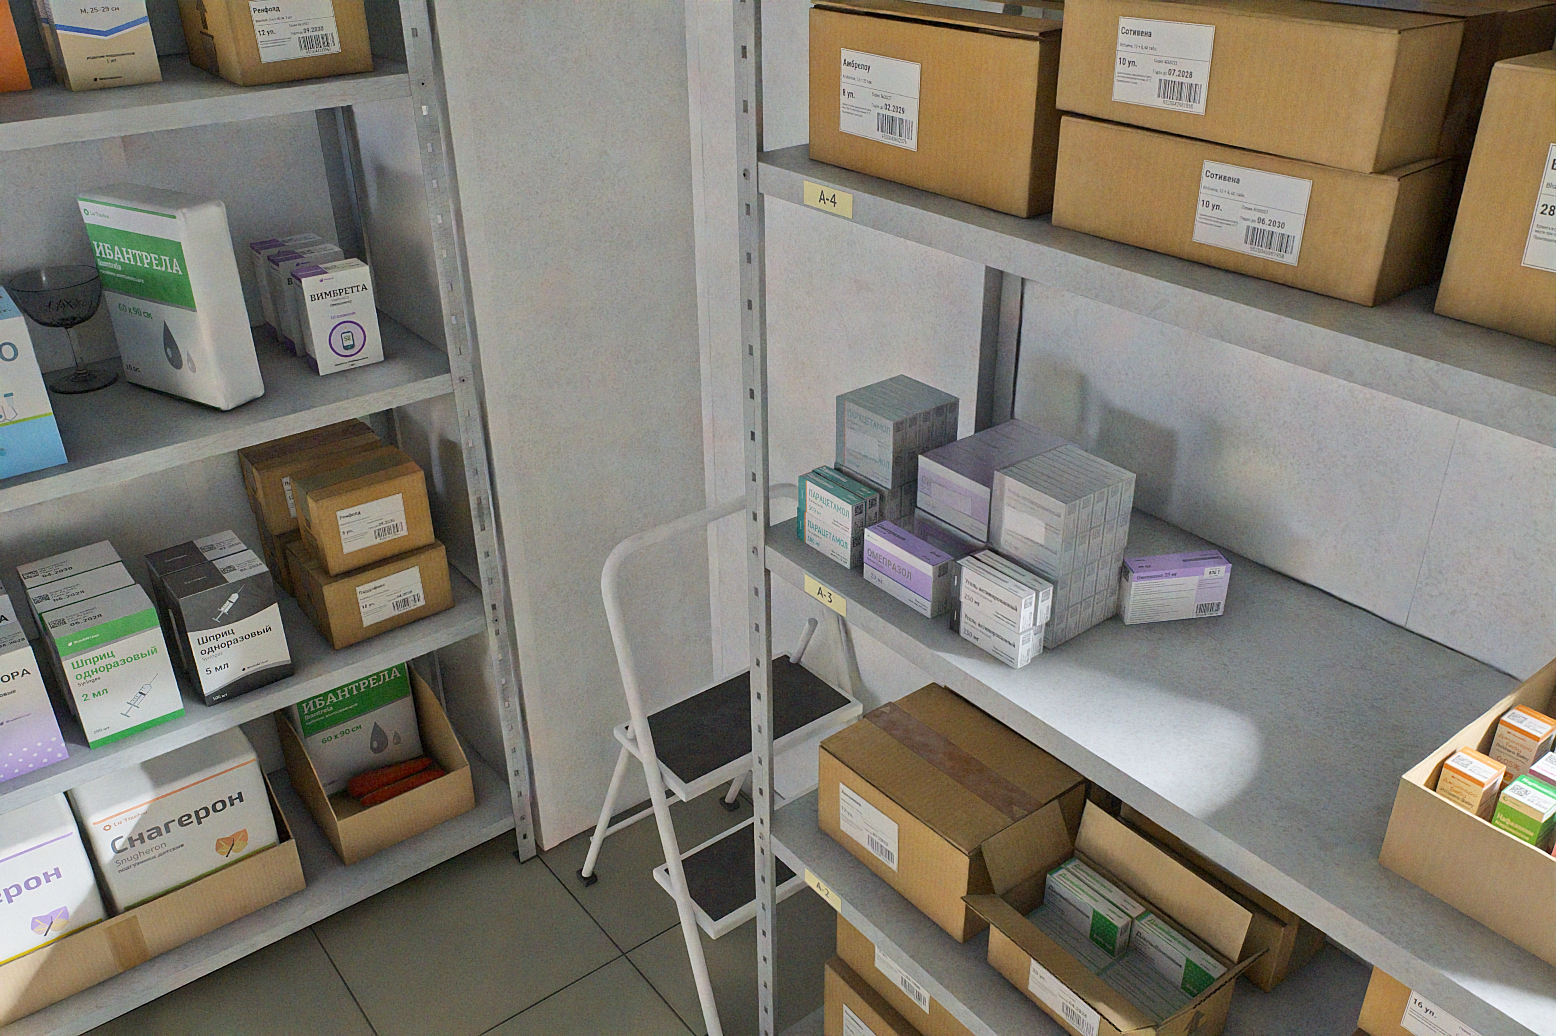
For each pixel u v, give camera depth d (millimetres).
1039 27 1018
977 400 1652
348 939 2248
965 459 1368
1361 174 844
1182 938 1384
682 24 1961
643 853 2425
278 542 2146
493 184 1869
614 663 2365
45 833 1896
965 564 1265
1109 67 965
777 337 2023
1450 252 835
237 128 2003
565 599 2238
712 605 2454
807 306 1937
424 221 1977
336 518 1984
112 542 2123
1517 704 1074
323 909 2163
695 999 2124
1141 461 1514
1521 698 1075
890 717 1651
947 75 1088
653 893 2335
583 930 2259
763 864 1711
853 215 1172
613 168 1980
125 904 2008
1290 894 1004
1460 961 924
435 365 1963
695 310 2178
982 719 1647
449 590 2144
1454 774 996
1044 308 1562
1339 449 1305
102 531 2106
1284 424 1346
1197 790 1089
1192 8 893
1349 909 969
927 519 1397
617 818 2511
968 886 1461
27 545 2043
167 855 2020
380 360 1980
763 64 1847
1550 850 999
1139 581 1287
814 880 1615
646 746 1898
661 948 2221
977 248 1061
